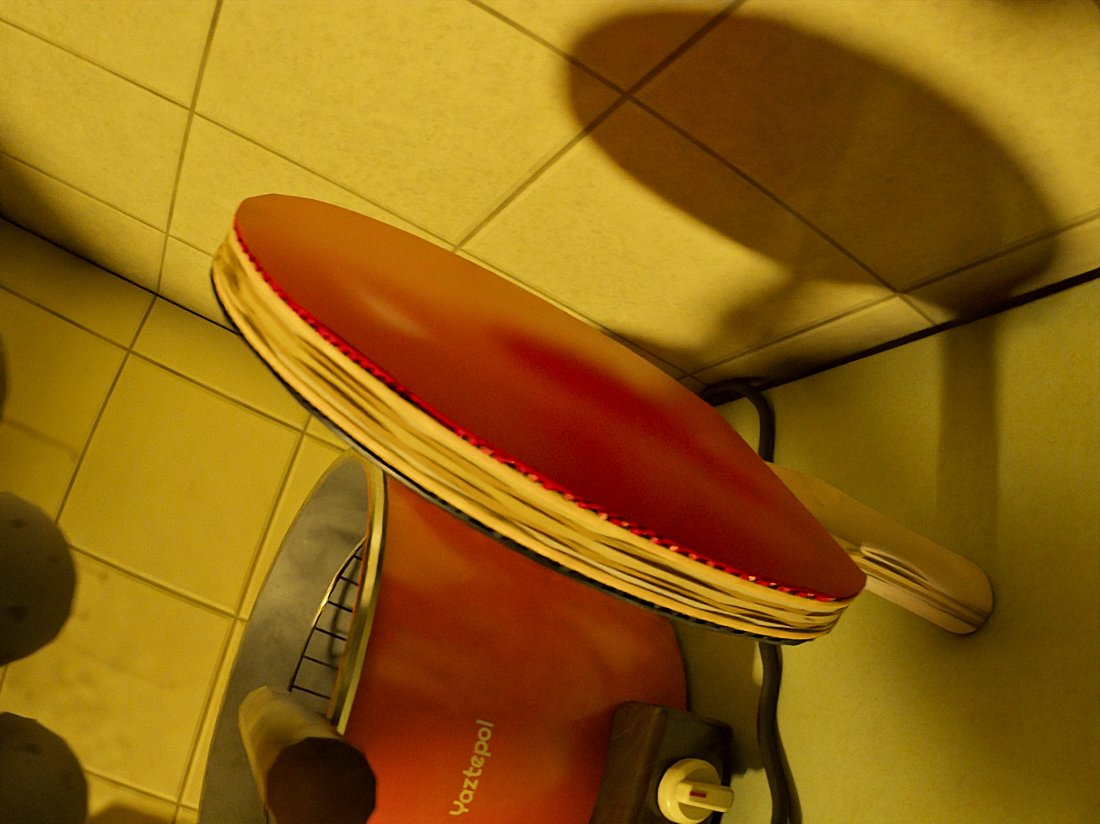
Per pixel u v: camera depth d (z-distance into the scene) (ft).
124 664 1.638
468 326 0.578
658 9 0.768
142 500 1.746
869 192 0.921
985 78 0.703
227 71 1.022
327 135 1.115
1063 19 0.600
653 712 1.018
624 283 1.278
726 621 0.453
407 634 0.973
